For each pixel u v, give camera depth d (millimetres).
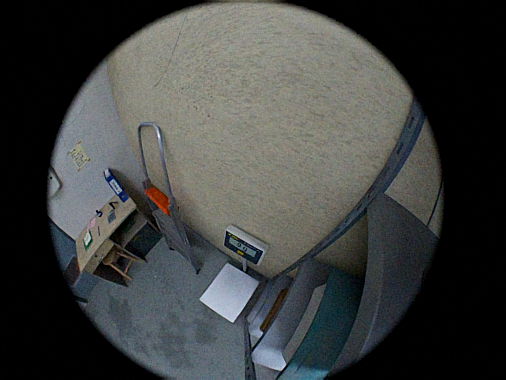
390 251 96
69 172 435
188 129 387
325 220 330
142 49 179
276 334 282
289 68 147
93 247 590
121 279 970
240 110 257
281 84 176
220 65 191
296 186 317
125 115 618
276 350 236
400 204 148
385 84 70
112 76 362
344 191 245
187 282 1168
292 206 371
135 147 899
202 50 169
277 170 318
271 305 649
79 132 413
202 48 165
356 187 220
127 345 411
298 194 330
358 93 114
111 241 759
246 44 137
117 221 799
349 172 213
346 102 137
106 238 687
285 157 282
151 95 350
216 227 897
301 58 123
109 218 791
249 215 537
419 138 71
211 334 808
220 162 415
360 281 256
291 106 198
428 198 93
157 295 1007
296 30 83
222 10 73
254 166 351
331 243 353
